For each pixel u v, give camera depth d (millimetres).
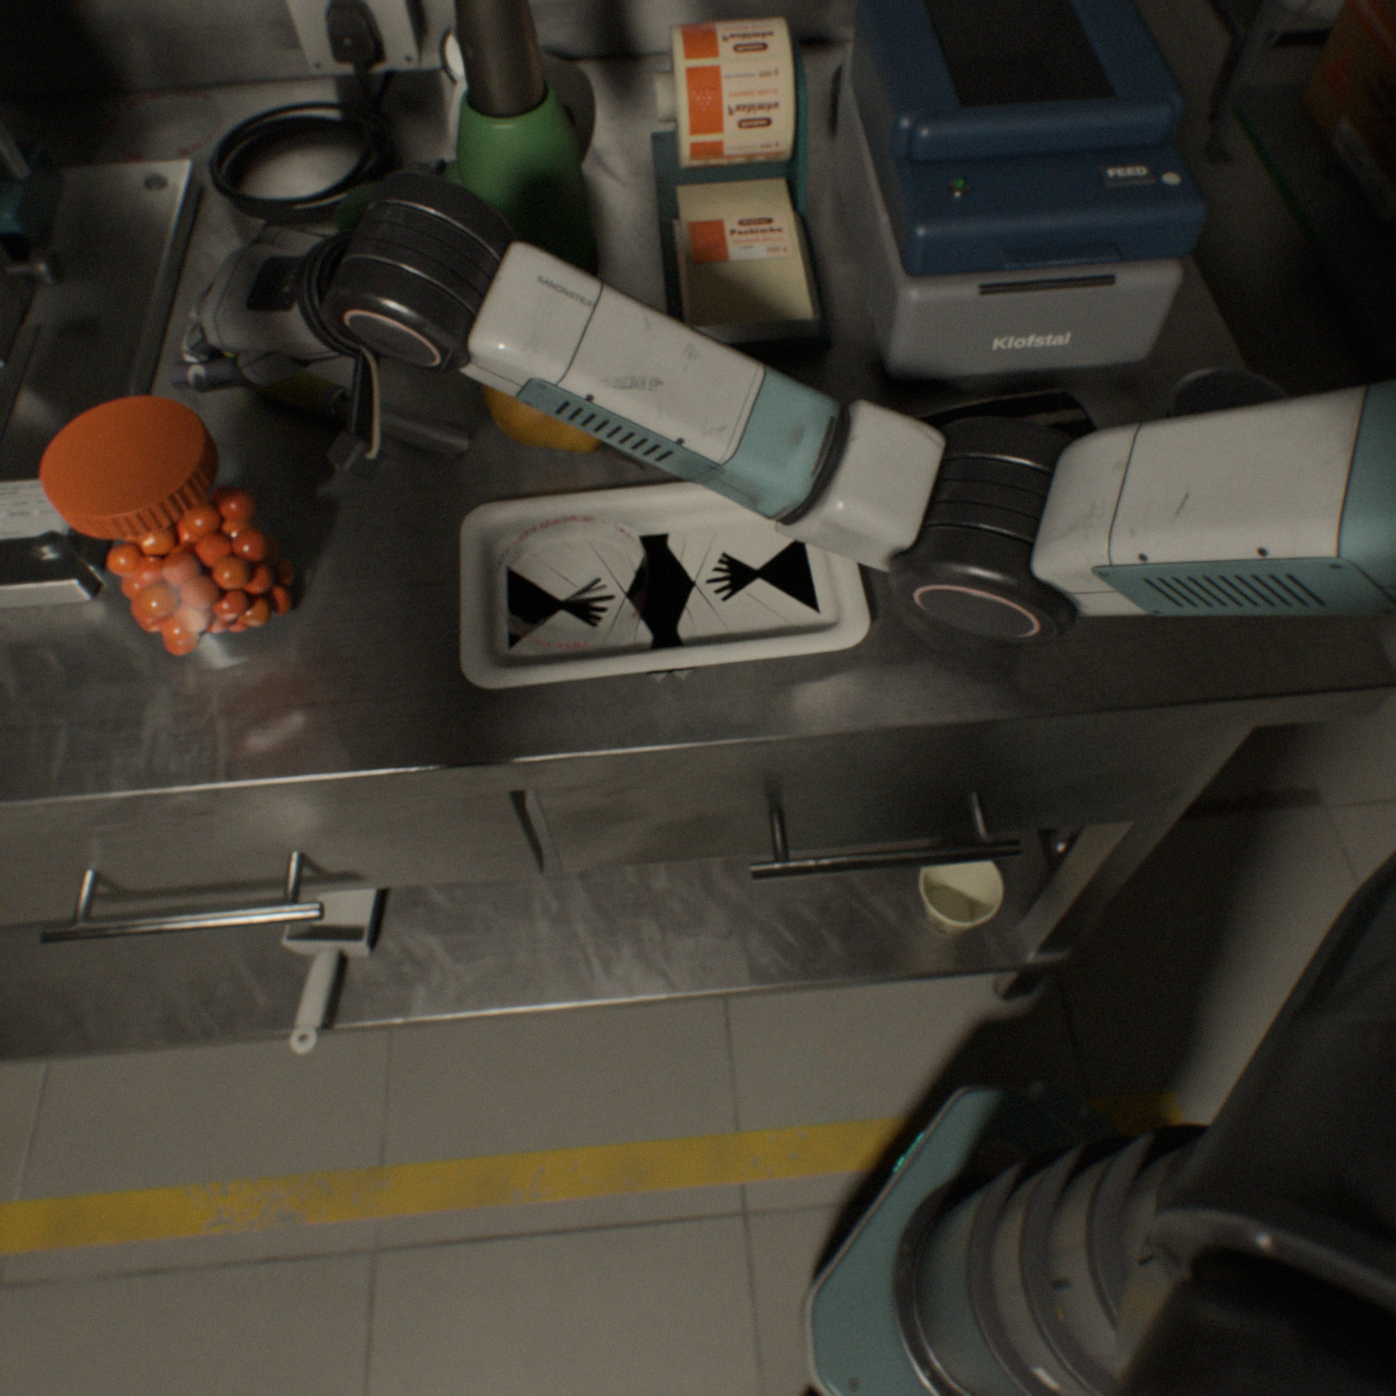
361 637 674
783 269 787
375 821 691
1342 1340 174
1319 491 429
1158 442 499
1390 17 1853
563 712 643
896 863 707
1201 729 667
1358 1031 210
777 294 773
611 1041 1348
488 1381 1165
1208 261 2089
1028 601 553
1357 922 374
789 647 639
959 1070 1321
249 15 950
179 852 705
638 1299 1202
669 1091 1316
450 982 1195
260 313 615
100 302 811
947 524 568
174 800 630
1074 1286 606
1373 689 642
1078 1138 1081
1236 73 2124
